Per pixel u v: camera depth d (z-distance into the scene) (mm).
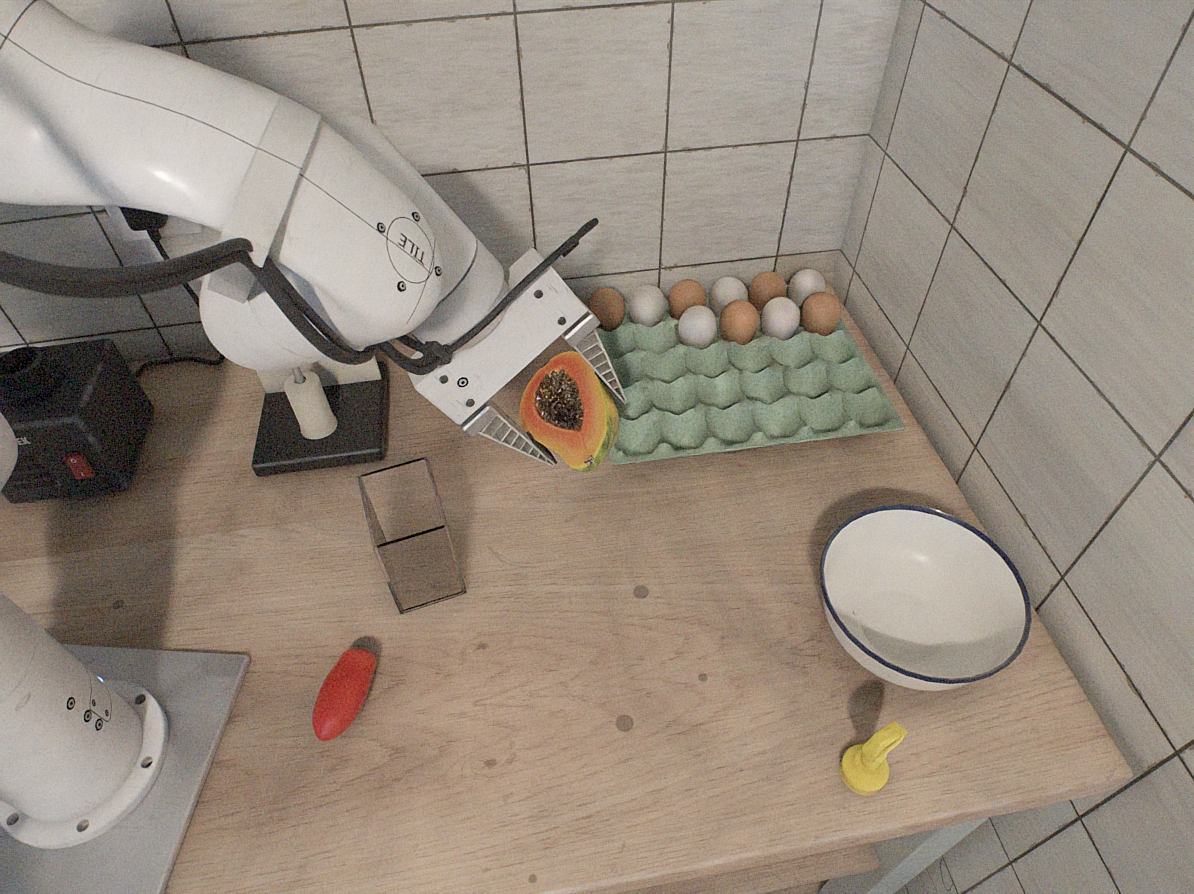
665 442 737
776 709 587
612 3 692
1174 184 462
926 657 611
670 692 598
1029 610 565
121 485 734
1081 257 549
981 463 709
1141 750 550
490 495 738
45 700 457
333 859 519
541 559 686
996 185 632
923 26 701
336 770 561
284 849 523
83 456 695
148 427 796
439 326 474
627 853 519
